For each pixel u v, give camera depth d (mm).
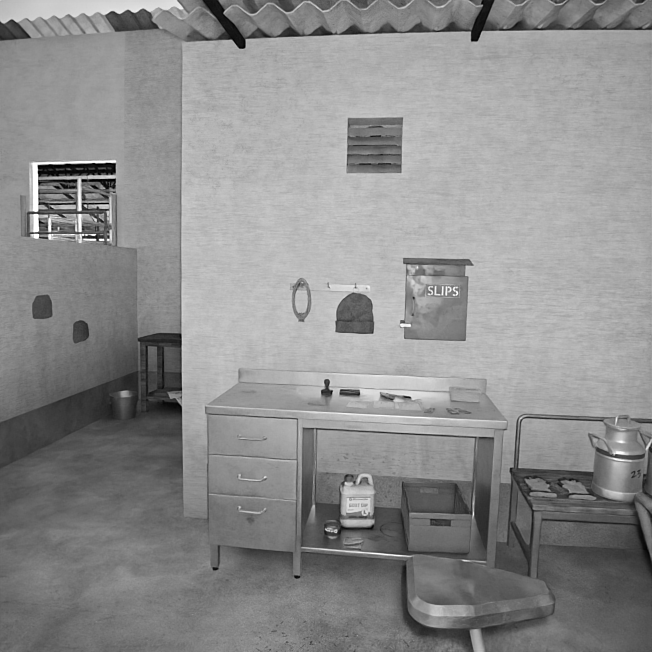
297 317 2987
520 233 2834
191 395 3161
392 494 3055
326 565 2726
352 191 2931
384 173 2899
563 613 2334
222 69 2963
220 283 3076
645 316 2786
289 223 2992
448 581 951
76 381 4902
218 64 2964
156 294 6023
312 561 2763
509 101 2780
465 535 2523
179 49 5737
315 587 2527
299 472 2542
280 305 3041
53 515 3194
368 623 2263
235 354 3103
